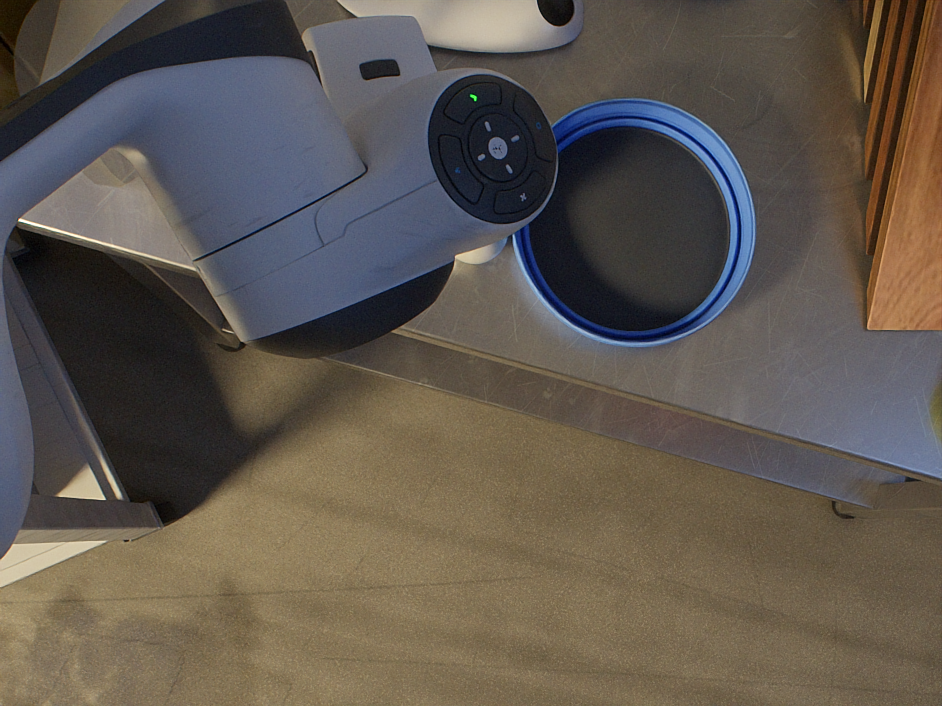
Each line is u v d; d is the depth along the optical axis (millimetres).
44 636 1910
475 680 2007
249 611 1953
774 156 1177
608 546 2030
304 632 1966
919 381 1205
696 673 2059
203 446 1934
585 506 2023
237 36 693
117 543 1921
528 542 2011
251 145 703
